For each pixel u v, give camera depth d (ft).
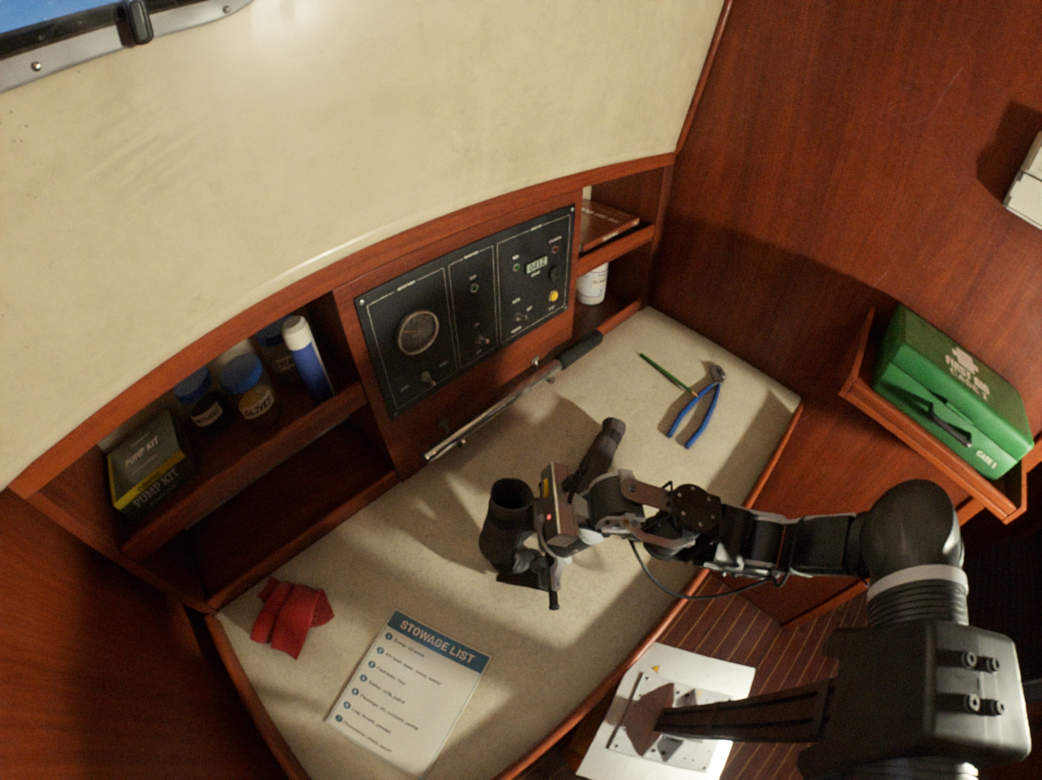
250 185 0.834
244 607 1.554
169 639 1.124
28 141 0.318
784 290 2.332
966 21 0.693
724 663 2.464
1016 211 0.895
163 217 0.683
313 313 1.741
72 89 0.333
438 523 1.998
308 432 1.516
